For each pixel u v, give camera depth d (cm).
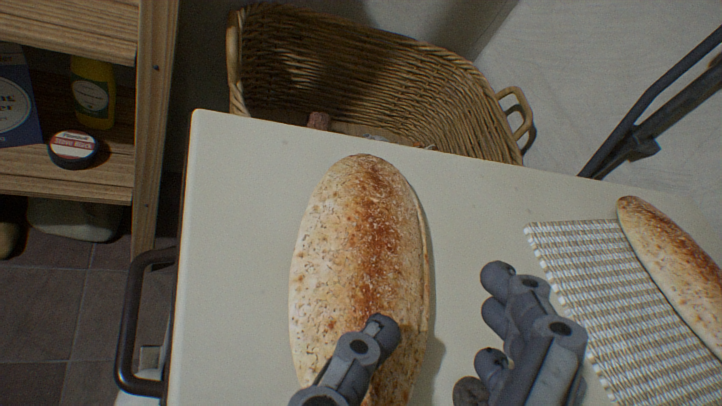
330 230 26.7
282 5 77.4
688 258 38.6
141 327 100.7
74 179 82.4
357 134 99.4
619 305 36.0
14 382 86.7
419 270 27.9
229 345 23.0
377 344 18.6
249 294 24.9
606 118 74.5
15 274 97.0
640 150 64.9
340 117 98.6
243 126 31.6
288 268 26.7
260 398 22.1
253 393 22.1
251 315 24.3
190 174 27.9
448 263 31.9
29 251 100.5
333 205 28.1
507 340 19.0
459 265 32.2
